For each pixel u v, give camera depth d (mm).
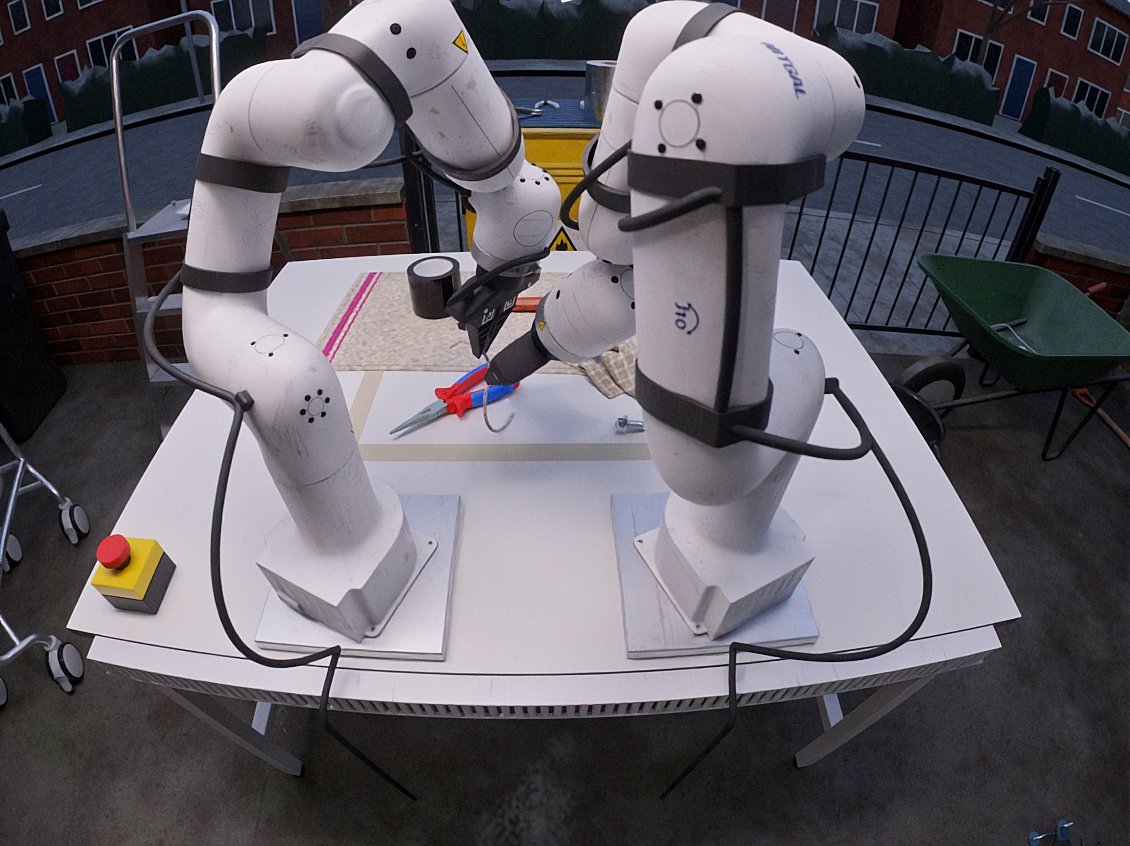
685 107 206
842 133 254
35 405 1674
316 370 369
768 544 498
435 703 471
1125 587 1281
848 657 389
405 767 1017
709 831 933
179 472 657
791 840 906
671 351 278
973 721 1053
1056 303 1675
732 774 1020
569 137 1160
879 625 527
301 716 1075
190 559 560
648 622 520
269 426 361
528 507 641
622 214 375
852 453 288
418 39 307
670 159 220
